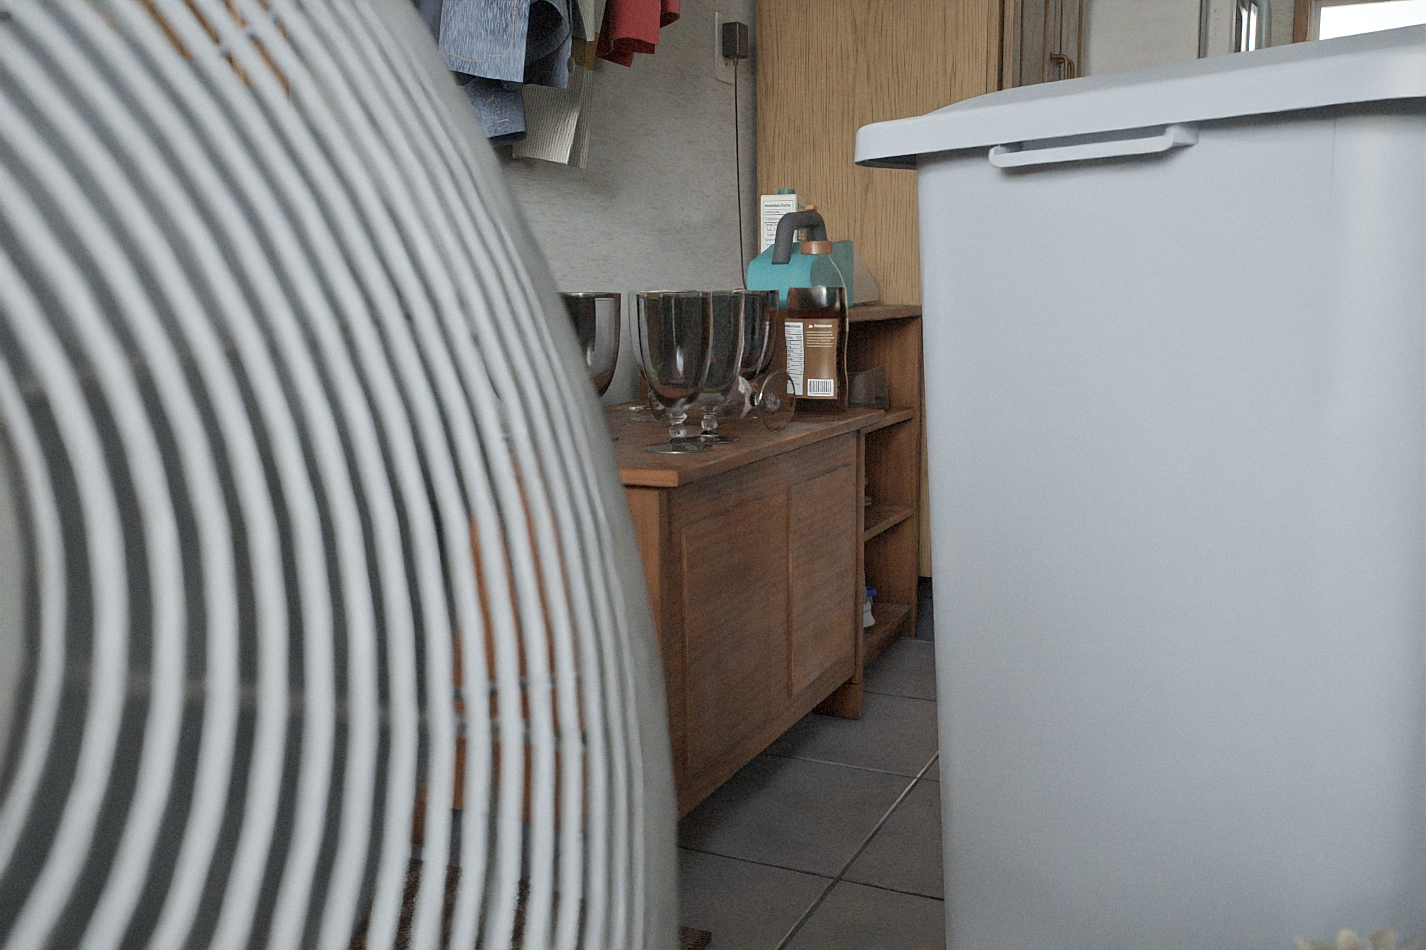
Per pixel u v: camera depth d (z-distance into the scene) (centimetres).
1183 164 71.7
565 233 180.9
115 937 12.8
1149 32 284.1
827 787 162.2
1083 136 76.5
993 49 215.7
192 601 19.8
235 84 17.6
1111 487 78.6
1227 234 70.4
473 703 18.2
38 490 13.4
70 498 19.0
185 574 19.9
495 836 27.1
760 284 190.9
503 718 18.7
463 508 24.8
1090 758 82.9
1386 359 66.2
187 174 23.2
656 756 23.1
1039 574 84.1
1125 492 77.8
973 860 93.4
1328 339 67.3
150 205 22.3
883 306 207.1
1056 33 248.7
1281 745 72.7
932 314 89.3
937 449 90.8
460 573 18.7
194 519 20.5
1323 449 68.4
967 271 85.7
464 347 20.2
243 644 20.2
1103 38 288.4
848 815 153.6
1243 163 69.1
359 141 19.7
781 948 123.5
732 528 142.1
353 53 20.0
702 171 219.0
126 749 17.8
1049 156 75.7
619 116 192.7
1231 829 75.8
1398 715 70.3
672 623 131.3
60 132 21.5
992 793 90.7
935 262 88.2
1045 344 81.0
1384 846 71.8
